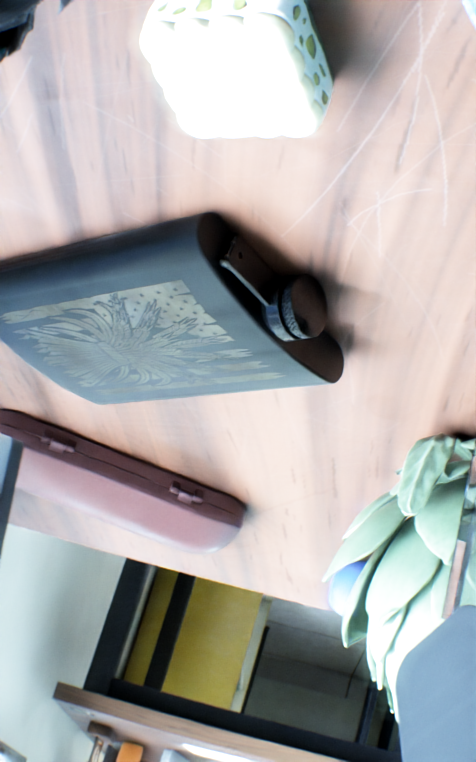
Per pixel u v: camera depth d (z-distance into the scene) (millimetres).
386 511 450
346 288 380
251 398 479
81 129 339
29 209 390
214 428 520
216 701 2471
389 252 353
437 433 460
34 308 415
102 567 2017
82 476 572
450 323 381
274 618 3694
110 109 326
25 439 565
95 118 332
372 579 451
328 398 459
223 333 385
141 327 399
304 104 269
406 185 320
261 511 604
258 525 626
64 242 404
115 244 375
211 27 256
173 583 2610
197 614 2573
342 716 4145
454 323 380
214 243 358
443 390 425
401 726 156
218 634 2549
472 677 145
